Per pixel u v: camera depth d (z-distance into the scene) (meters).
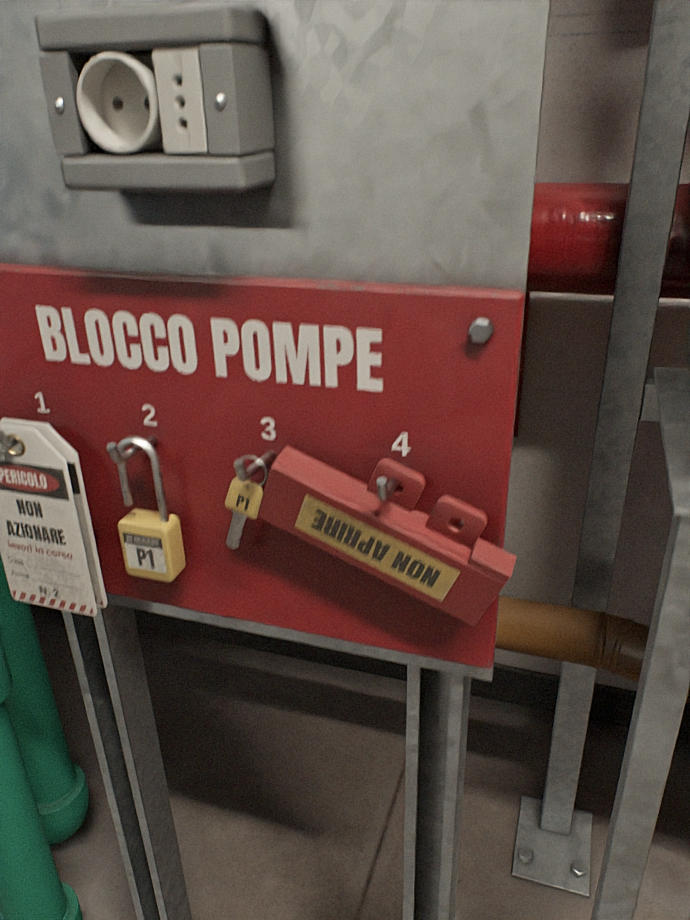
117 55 0.351
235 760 1.165
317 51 0.363
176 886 0.797
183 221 0.426
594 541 0.817
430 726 0.595
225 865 1.005
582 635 0.783
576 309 0.952
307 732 1.213
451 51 0.345
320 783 1.122
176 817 1.074
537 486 1.078
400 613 0.485
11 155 0.442
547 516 1.094
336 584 0.492
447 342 0.395
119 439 0.496
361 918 0.936
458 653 0.484
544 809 1.018
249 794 1.107
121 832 0.739
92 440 0.504
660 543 1.056
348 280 0.410
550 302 0.958
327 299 0.405
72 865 1.010
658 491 1.023
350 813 1.074
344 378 0.423
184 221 0.425
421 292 0.387
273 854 1.018
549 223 0.739
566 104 0.856
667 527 1.042
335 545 0.444
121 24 0.344
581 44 0.826
